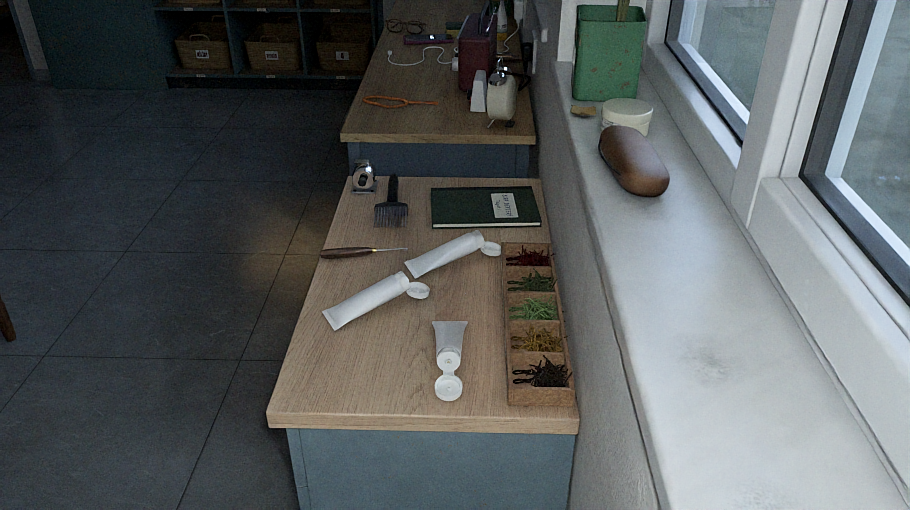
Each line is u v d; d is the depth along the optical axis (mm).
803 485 501
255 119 3814
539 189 1517
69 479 1794
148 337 2268
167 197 3064
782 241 635
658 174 841
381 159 1660
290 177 3230
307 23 4107
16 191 3106
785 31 636
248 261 2643
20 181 3187
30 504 1730
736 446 531
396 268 1259
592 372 881
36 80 4328
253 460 1848
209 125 3741
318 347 1077
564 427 962
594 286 878
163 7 3938
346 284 1217
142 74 4143
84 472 1813
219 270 2591
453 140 1617
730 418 555
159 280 2536
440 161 1659
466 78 1804
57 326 2313
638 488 634
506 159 1651
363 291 1140
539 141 1640
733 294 695
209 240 2767
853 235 585
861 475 509
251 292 2477
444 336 1036
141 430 1934
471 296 1189
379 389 1001
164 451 1872
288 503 1735
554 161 1332
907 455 449
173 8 3939
